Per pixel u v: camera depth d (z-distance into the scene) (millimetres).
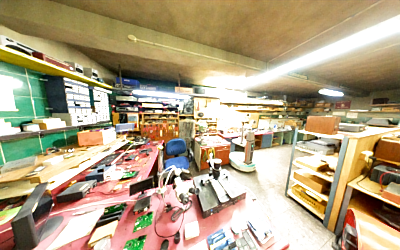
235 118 3209
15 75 728
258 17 741
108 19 761
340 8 668
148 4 664
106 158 1256
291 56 1242
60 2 662
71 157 816
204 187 748
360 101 3225
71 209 619
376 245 514
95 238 465
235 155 2179
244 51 1157
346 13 701
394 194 665
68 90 962
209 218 583
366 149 924
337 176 893
